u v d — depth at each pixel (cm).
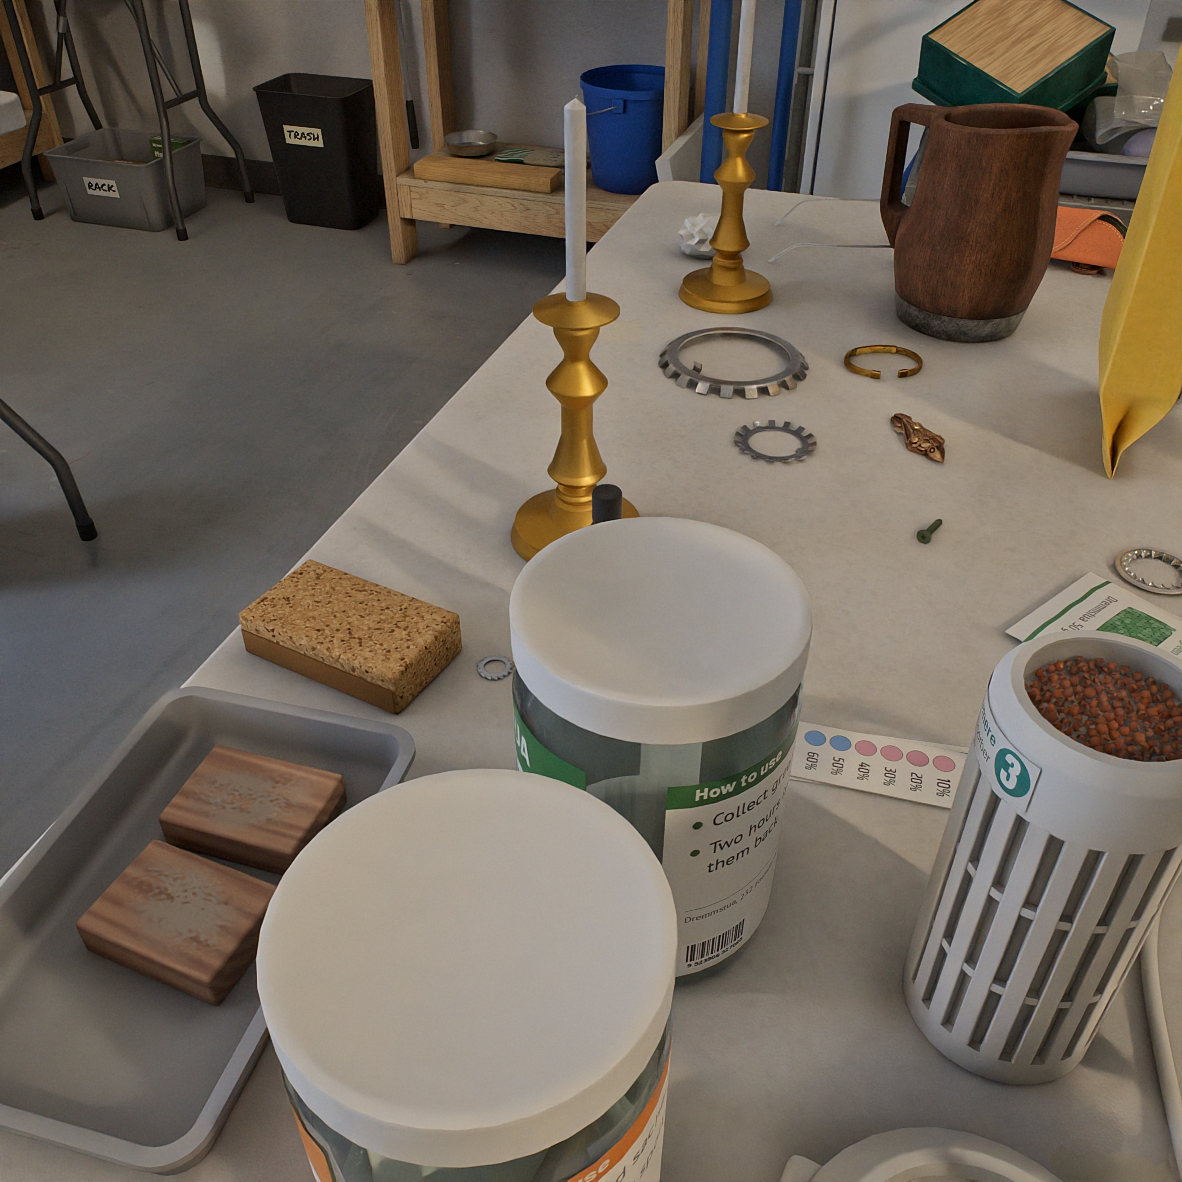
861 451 81.4
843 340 96.4
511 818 32.3
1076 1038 41.4
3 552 196.2
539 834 31.8
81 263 304.2
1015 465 79.9
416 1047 26.6
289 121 308.7
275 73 327.0
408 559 70.4
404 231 300.1
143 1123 41.2
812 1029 44.8
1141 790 32.6
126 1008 45.0
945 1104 42.4
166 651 175.2
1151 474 79.0
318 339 266.4
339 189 317.2
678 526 44.3
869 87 171.4
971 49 127.3
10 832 146.1
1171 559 70.2
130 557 195.2
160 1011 44.9
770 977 46.7
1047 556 71.0
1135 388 74.3
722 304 100.5
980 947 39.9
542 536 70.0
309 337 267.3
